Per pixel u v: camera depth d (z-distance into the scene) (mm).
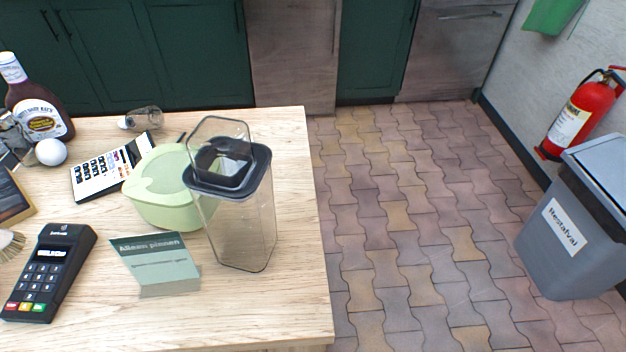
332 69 2170
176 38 2026
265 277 643
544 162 1934
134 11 1894
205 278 643
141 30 1971
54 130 879
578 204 1288
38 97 821
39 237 650
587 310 1489
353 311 1500
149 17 1930
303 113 994
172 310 602
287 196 779
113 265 664
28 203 747
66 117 887
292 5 1874
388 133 2331
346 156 2180
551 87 1850
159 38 2019
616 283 1412
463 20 2067
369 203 1914
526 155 2072
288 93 2273
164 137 928
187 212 647
